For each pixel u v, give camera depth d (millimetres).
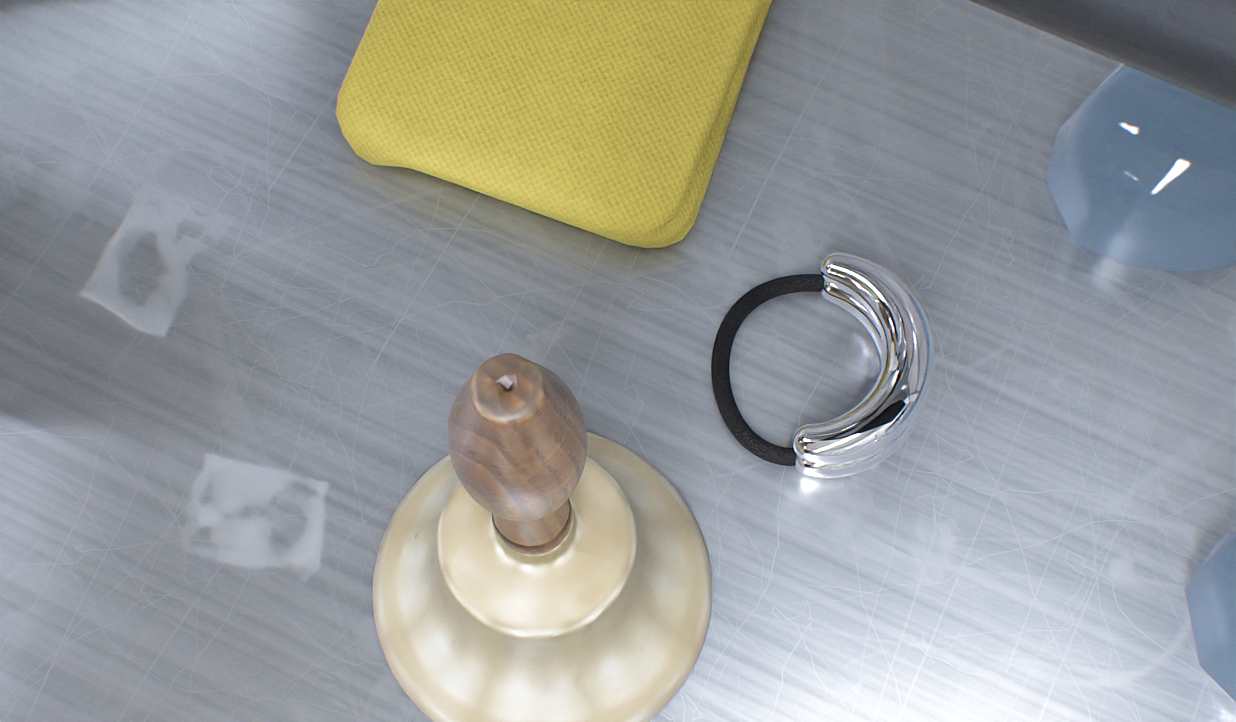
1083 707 489
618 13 530
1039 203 531
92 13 551
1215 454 509
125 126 540
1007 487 507
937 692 490
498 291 524
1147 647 494
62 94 543
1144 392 514
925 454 510
